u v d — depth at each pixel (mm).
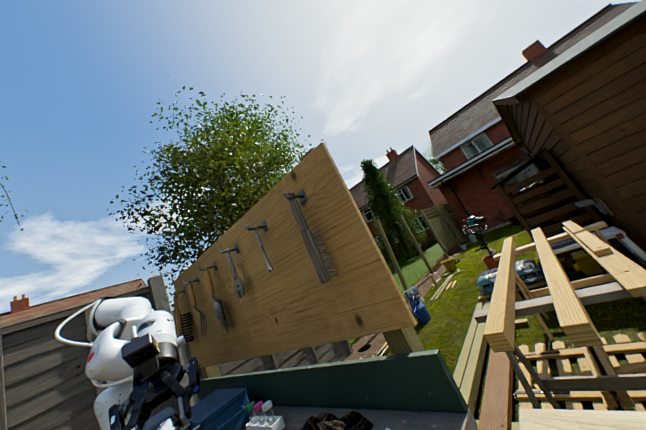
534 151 4468
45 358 1638
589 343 742
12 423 1442
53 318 1735
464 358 2044
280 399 894
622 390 1089
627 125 2058
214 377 1269
